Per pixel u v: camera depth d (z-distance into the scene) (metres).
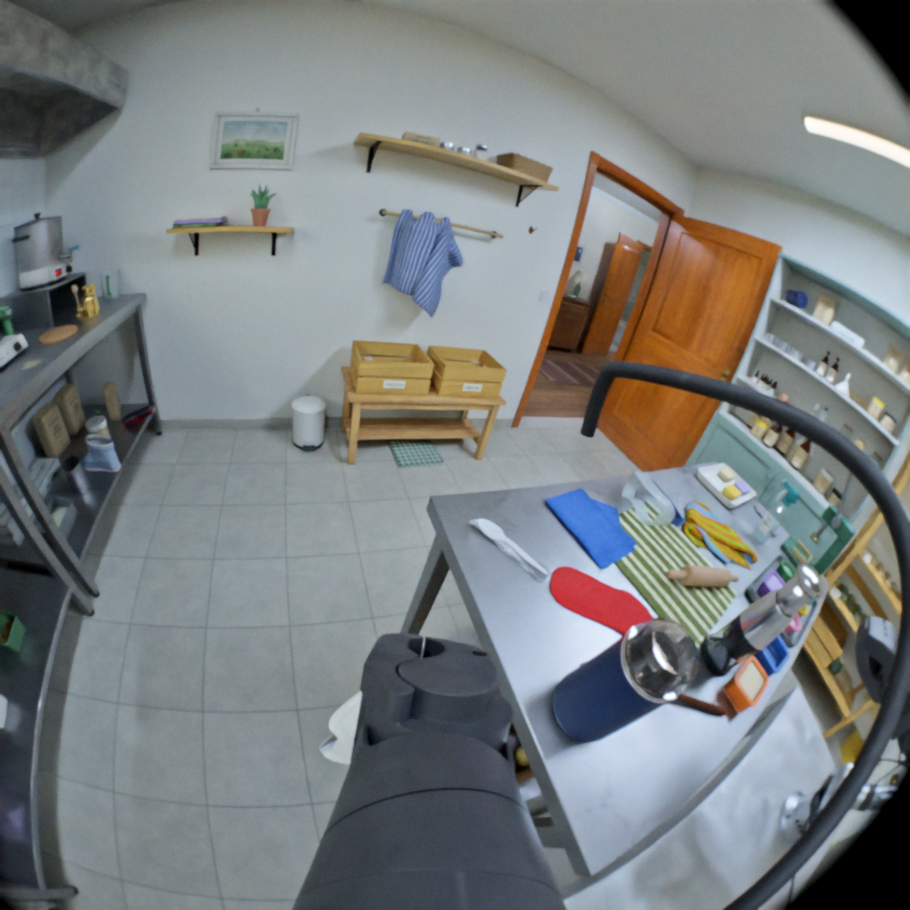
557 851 0.442
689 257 1.904
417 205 1.677
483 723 0.109
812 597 0.231
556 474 2.307
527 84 1.328
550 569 0.541
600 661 0.299
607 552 0.574
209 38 0.870
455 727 0.105
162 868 0.340
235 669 1.004
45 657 0.618
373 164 1.501
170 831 0.463
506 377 2.475
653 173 1.736
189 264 1.548
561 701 0.326
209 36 0.862
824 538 0.963
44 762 0.431
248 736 0.820
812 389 1.223
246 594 1.267
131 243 1.376
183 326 1.722
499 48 1.178
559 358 4.680
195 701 0.864
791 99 0.392
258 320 1.832
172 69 0.914
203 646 1.040
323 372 2.118
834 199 0.719
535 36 1.001
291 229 1.441
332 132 1.357
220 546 1.427
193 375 1.899
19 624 0.620
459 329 2.171
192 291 1.633
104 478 1.303
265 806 0.638
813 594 0.230
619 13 0.581
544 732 0.316
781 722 0.254
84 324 1.083
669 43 0.609
